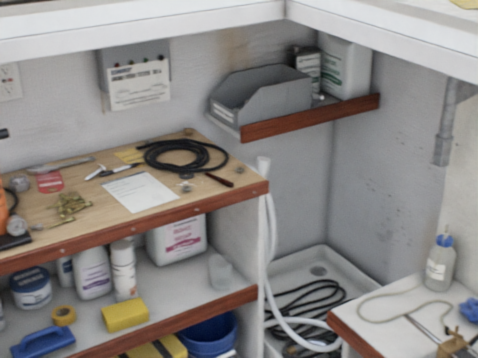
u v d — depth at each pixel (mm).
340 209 2548
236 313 2150
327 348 2061
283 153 2372
